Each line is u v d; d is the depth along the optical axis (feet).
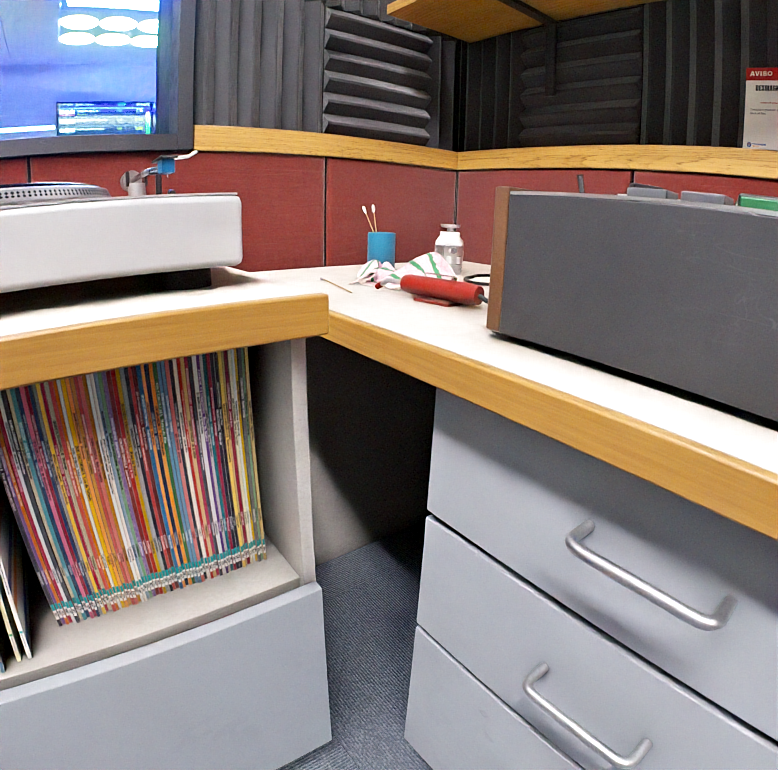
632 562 1.043
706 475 0.781
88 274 1.243
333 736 2.495
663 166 2.528
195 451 1.683
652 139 2.574
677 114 2.394
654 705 1.014
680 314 0.990
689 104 2.344
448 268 2.532
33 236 1.116
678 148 2.419
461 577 1.603
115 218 1.240
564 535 1.209
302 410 1.657
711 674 0.880
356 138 3.291
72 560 1.483
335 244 3.487
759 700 0.778
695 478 0.800
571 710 1.258
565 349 1.277
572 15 2.650
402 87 3.443
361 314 1.795
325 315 1.449
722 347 0.920
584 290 1.192
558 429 1.057
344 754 2.382
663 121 2.523
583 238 1.161
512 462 1.325
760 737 0.779
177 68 2.429
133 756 1.540
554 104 3.119
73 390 1.365
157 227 1.323
